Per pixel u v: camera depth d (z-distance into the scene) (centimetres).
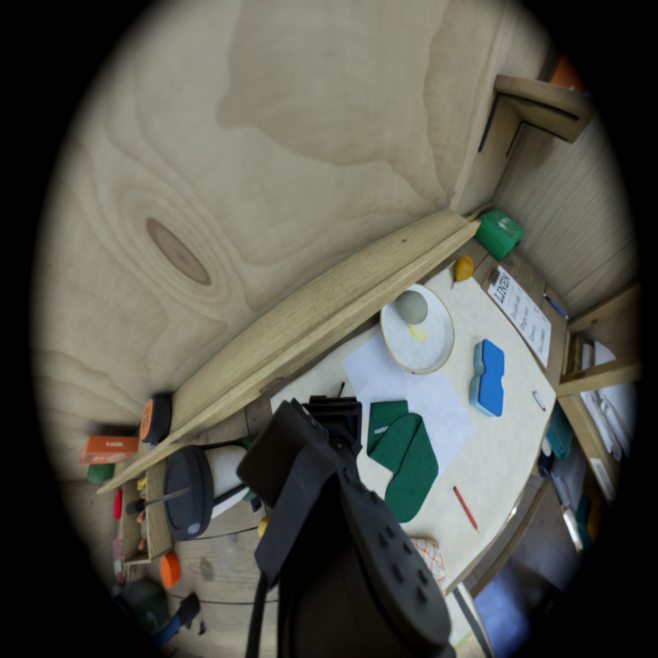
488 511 11.1
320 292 19.0
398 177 15.1
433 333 25.3
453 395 22.3
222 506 10.6
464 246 38.9
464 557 9.1
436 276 35.2
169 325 10.6
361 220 17.7
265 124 6.5
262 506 19.1
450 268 35.6
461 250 38.3
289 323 17.8
